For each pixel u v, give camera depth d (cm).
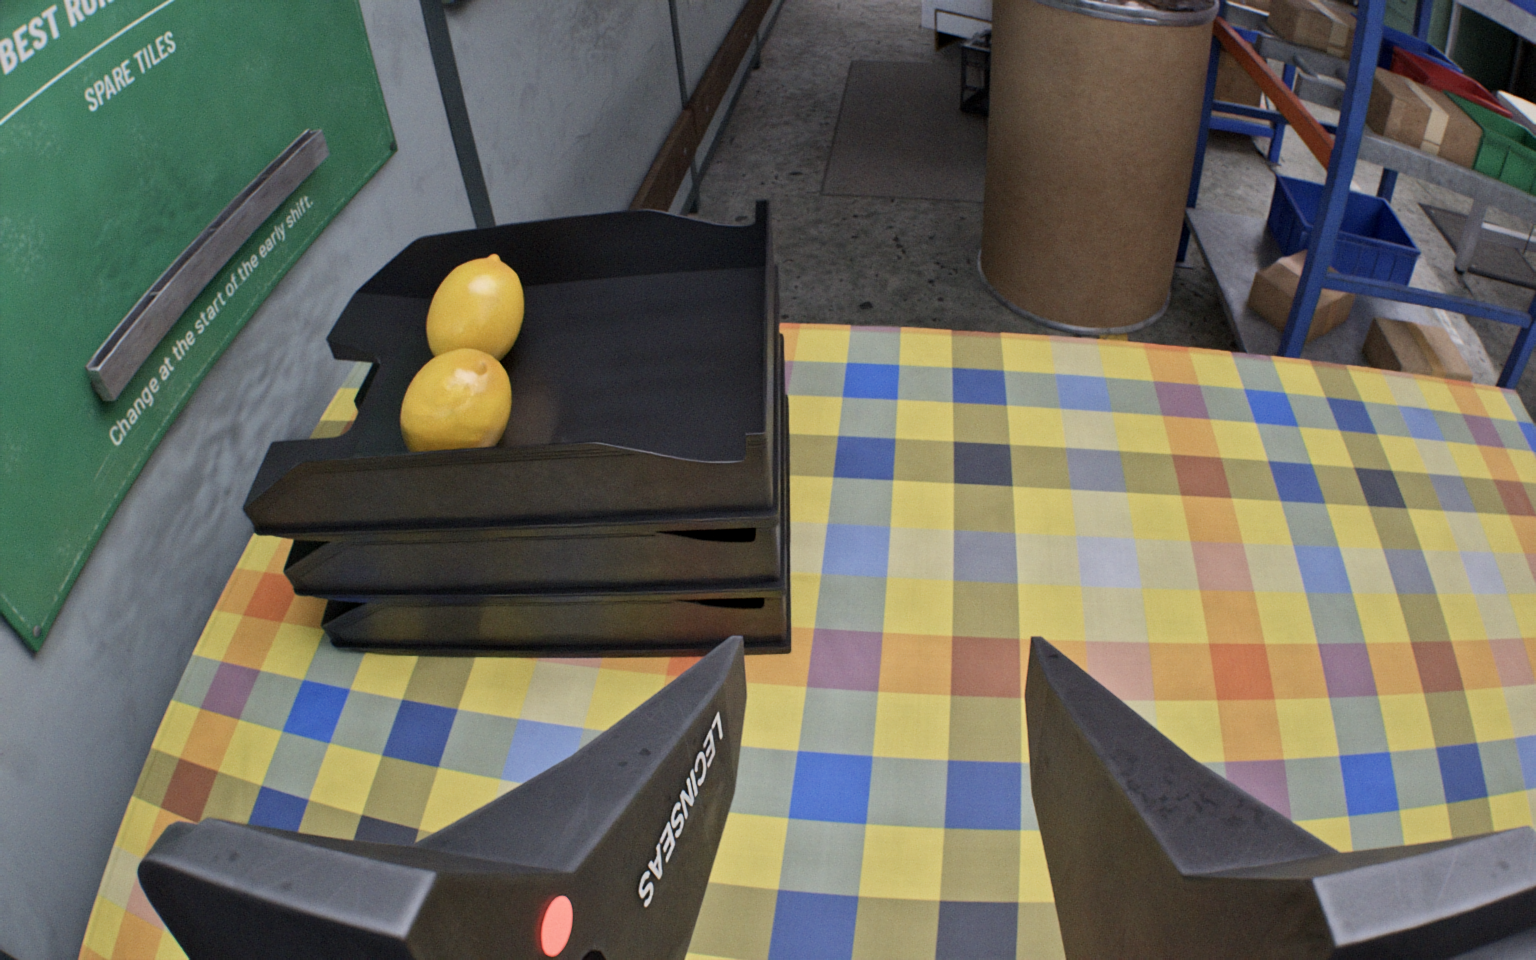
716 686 10.9
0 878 44.8
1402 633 54.9
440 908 5.2
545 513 50.3
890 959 44.9
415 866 5.4
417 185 115.4
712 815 10.8
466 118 125.8
